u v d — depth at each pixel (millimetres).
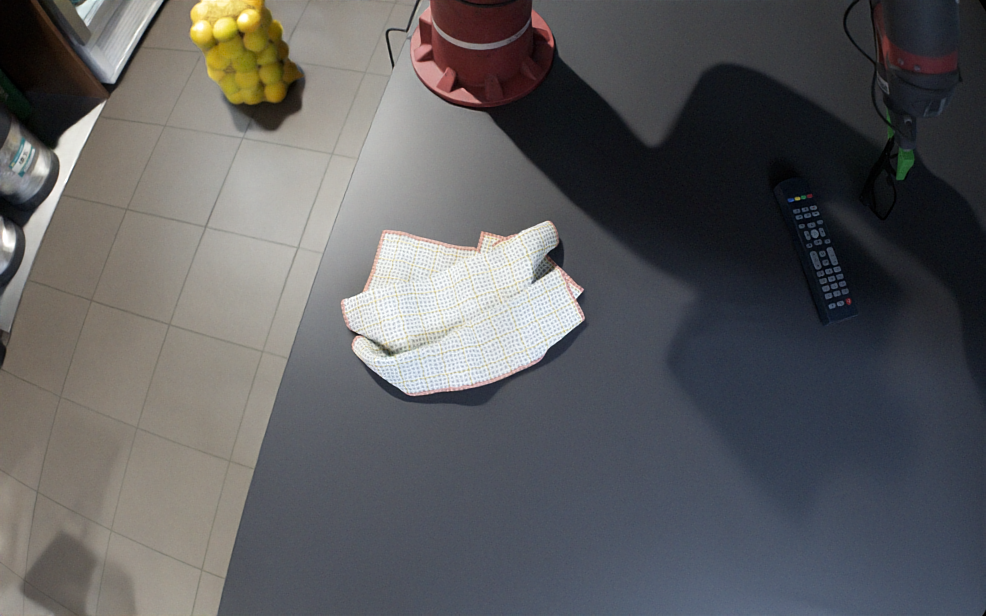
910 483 703
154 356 1606
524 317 738
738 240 797
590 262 788
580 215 806
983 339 756
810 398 737
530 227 801
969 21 947
